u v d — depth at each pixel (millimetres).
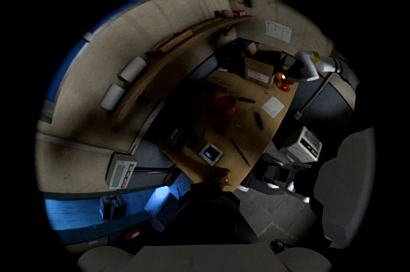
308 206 920
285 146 1009
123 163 466
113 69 214
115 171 438
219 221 60
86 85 151
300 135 717
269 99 513
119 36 105
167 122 529
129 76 228
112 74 228
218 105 535
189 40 227
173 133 523
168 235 58
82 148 263
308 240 734
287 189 400
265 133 503
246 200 1258
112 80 248
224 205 88
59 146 123
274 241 993
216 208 77
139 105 457
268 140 494
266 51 396
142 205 1774
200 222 60
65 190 177
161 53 242
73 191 245
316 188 181
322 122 595
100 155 396
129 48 193
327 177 145
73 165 234
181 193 1038
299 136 723
